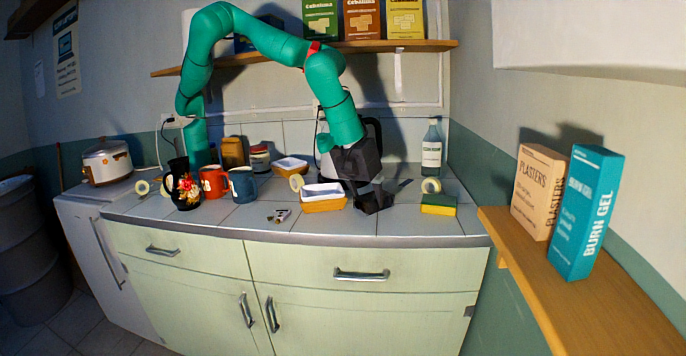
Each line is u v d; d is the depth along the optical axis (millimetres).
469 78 738
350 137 592
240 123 1149
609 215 163
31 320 888
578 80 263
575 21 128
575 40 133
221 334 823
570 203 194
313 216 691
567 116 297
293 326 737
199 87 755
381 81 1020
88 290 1343
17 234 892
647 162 158
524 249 247
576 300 165
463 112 824
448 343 683
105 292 981
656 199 145
